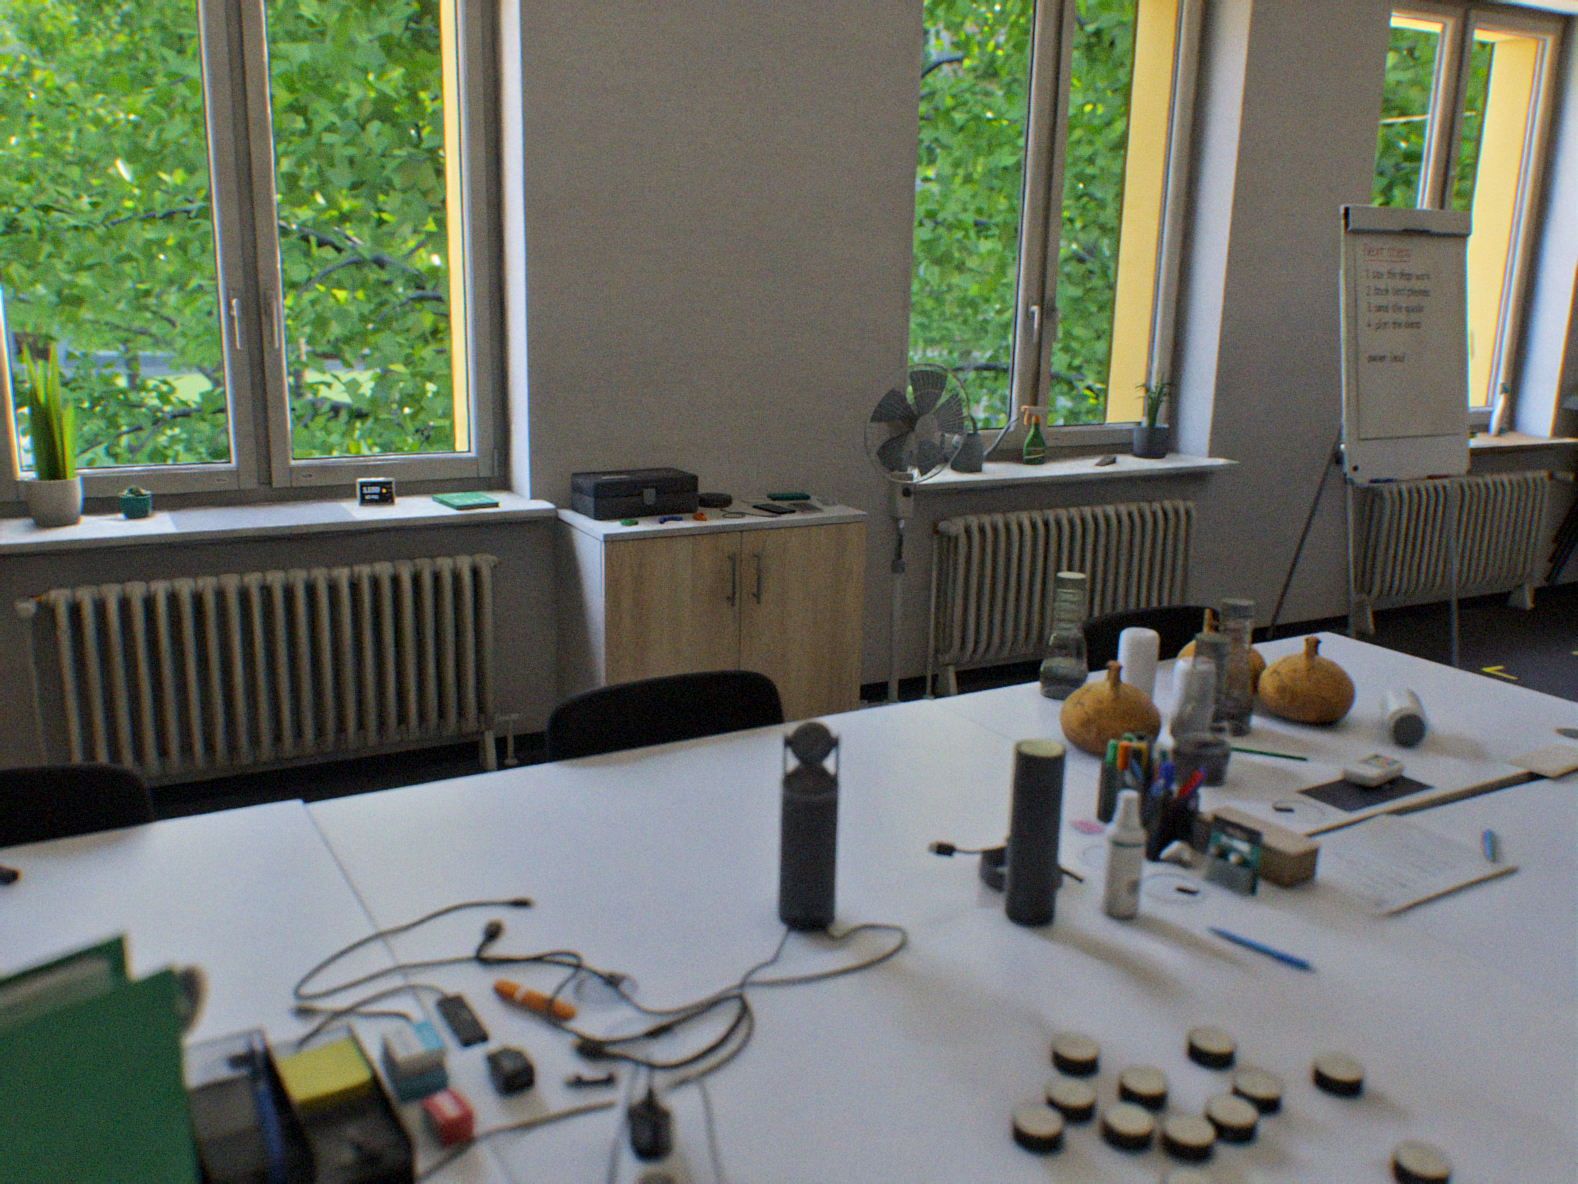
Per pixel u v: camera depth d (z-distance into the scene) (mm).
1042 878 1730
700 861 1952
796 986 1590
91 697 3646
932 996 1576
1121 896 1765
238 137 3861
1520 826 2175
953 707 2669
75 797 2004
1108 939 1720
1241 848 1860
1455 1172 1288
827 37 4394
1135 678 2600
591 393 4276
